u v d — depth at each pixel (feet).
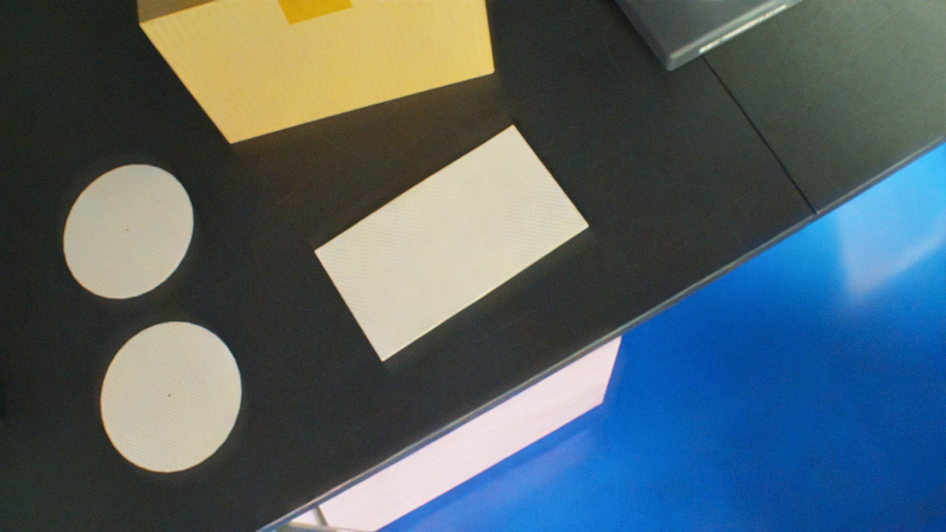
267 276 2.266
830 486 4.607
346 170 2.332
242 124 2.307
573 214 2.226
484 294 2.197
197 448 2.148
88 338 2.262
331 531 2.760
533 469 4.788
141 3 1.843
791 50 2.318
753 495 4.636
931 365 4.738
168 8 1.832
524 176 2.273
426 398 2.136
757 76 2.304
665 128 2.284
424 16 2.059
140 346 2.239
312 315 2.224
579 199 2.248
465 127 2.336
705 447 4.735
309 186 2.328
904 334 4.804
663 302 2.152
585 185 2.258
